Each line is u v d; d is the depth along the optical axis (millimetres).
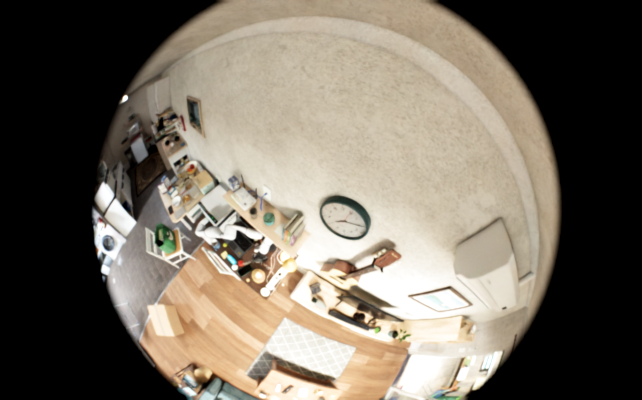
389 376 1140
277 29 193
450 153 297
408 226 551
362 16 93
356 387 972
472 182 294
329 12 100
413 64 189
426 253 587
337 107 386
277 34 221
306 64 308
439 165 340
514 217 205
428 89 220
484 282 246
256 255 1023
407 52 160
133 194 1053
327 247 1028
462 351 601
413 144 350
